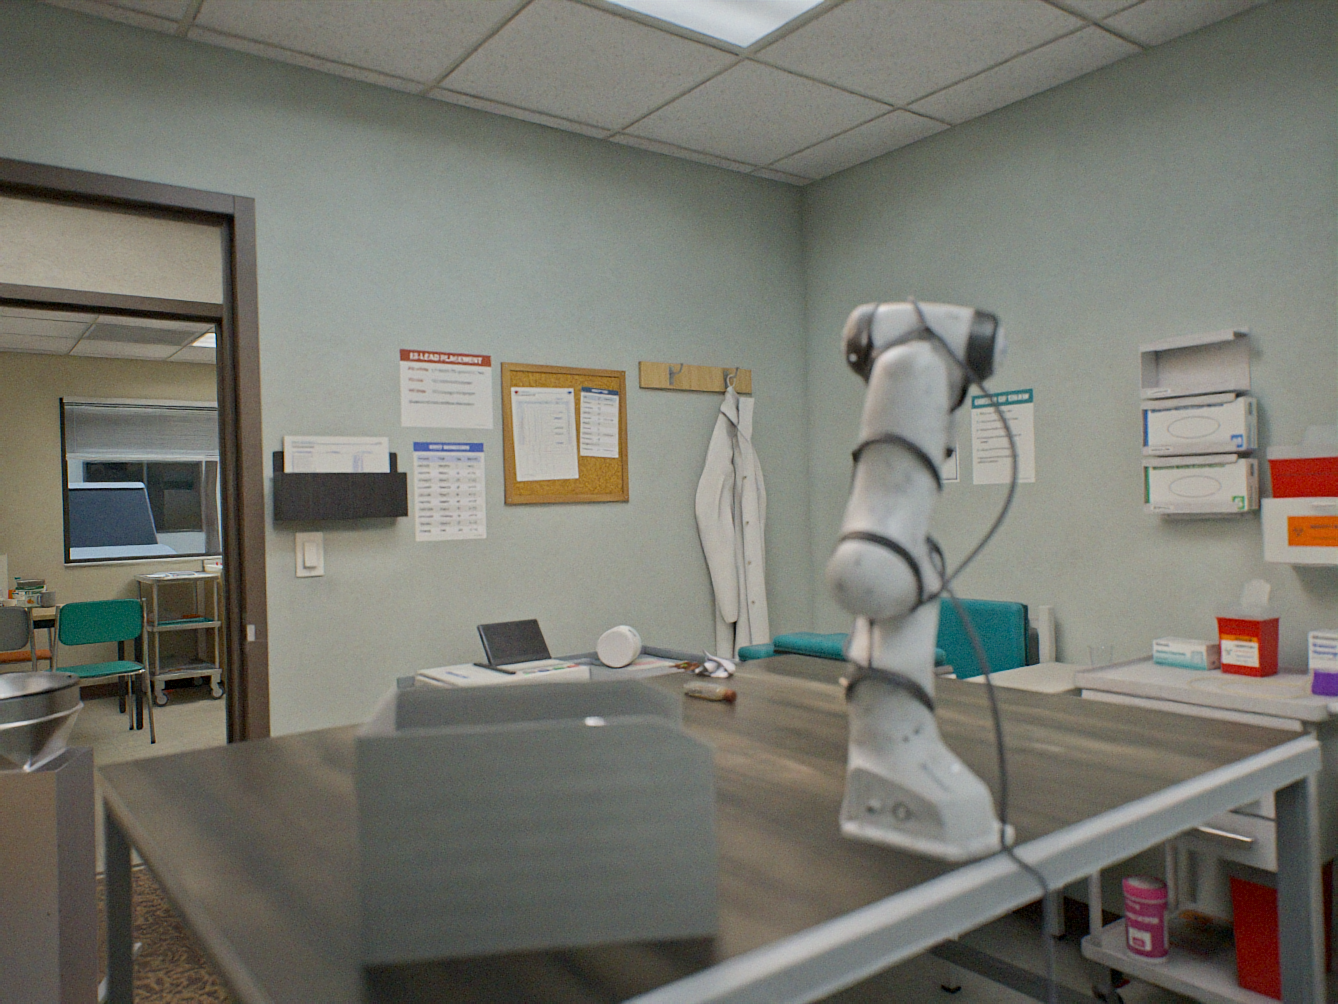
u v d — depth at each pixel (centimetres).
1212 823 209.0
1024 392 294.6
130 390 722.0
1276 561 228.5
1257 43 242.2
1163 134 260.5
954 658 300.0
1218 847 208.2
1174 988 216.5
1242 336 245.7
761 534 337.9
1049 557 289.4
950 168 314.2
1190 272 255.6
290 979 92.5
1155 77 261.9
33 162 222.5
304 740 189.1
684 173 334.4
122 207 236.8
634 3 230.1
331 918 106.0
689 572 333.1
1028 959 271.2
